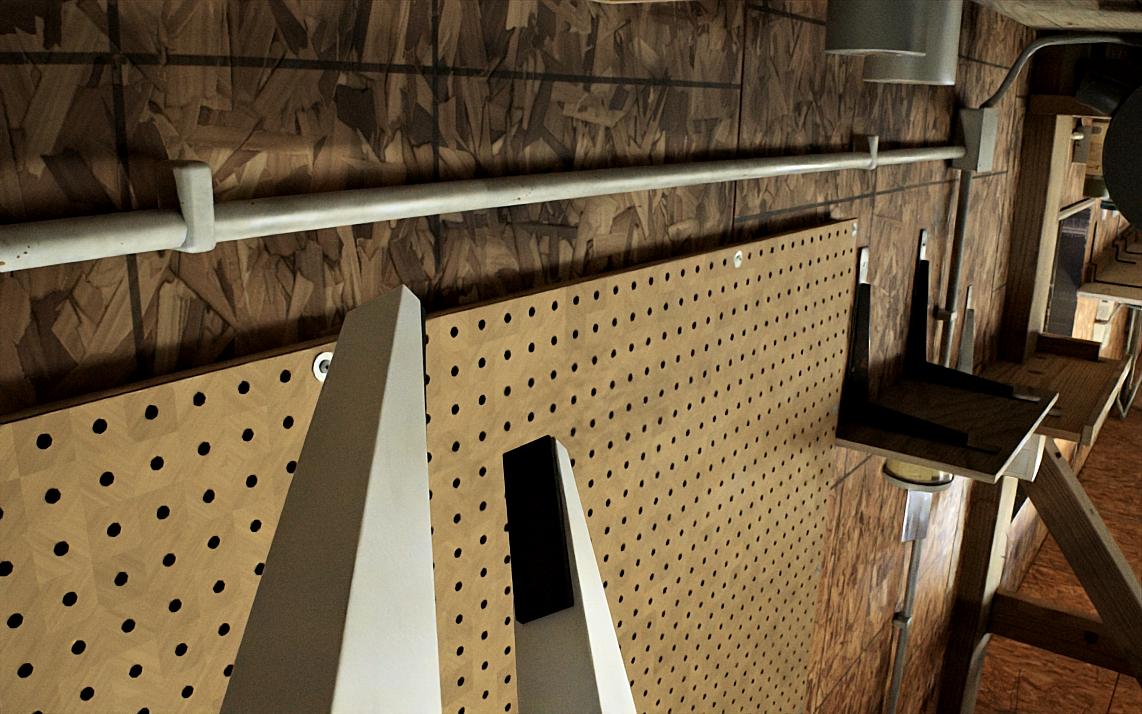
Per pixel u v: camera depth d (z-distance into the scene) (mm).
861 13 729
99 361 421
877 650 1702
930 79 813
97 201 406
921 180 1387
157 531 434
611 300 714
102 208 409
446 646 628
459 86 577
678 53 774
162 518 436
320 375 497
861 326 1246
